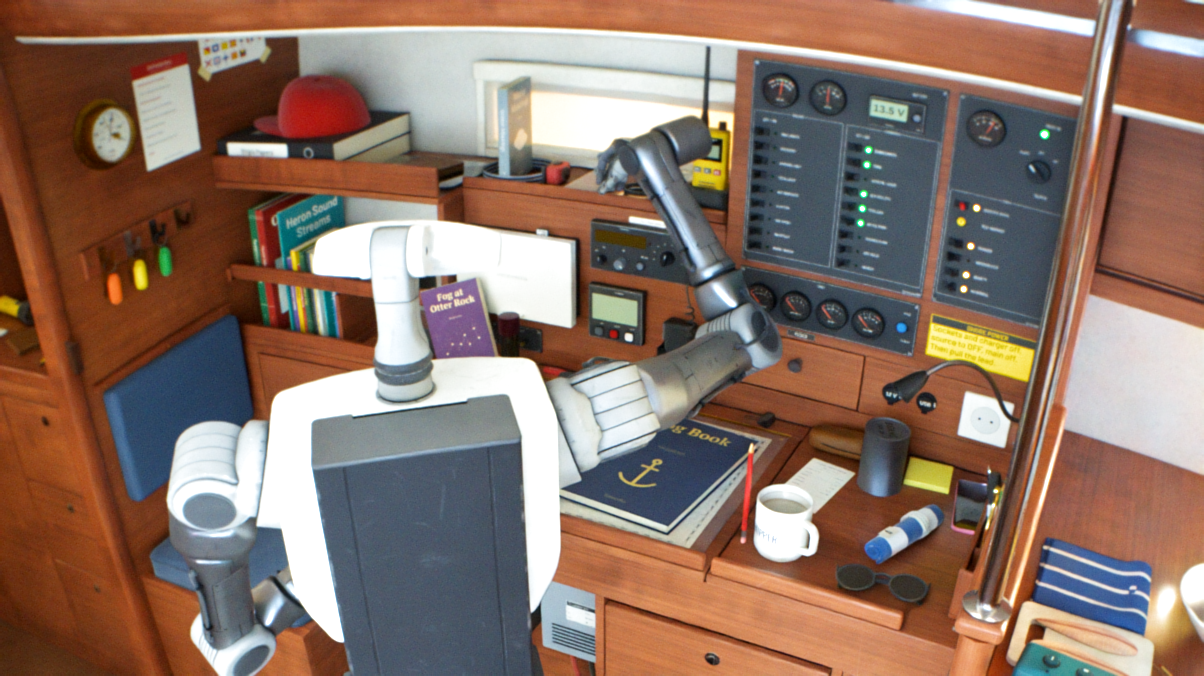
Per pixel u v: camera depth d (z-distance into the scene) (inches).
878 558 63.35
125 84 66.52
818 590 60.08
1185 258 53.55
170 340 80.59
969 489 69.77
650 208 69.48
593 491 67.07
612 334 76.36
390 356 44.22
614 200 70.13
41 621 103.16
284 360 88.15
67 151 64.40
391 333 43.46
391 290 42.11
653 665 69.24
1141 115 36.62
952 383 68.64
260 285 85.75
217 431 46.69
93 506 79.99
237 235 83.89
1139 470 70.77
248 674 61.04
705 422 75.50
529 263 74.20
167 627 90.45
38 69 59.91
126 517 83.62
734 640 65.61
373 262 41.36
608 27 43.46
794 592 60.75
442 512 41.66
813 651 62.97
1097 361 70.90
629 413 49.92
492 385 47.02
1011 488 40.71
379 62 79.11
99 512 80.10
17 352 82.02
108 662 100.98
